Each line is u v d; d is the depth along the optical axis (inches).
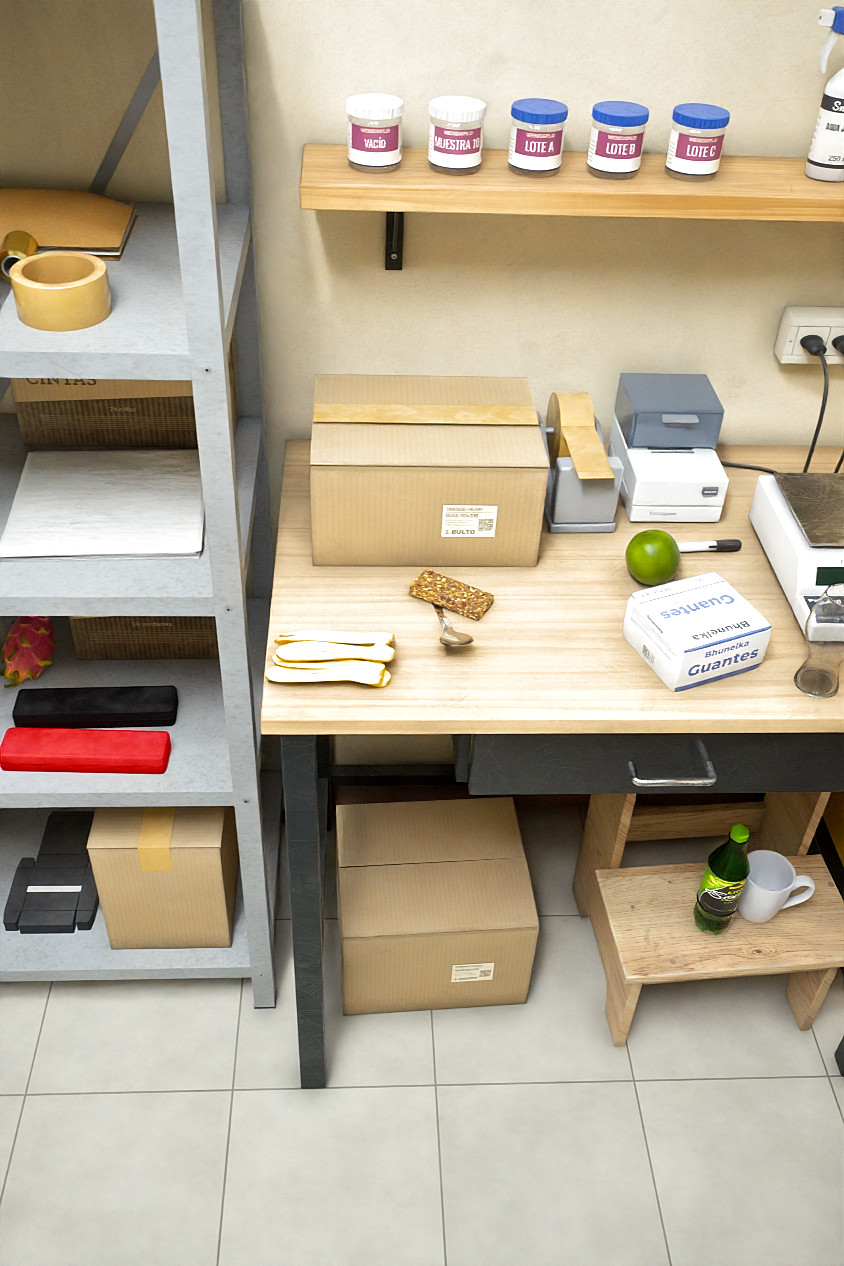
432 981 74.91
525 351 65.88
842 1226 67.21
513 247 61.88
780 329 65.34
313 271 62.23
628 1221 66.93
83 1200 66.60
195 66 39.12
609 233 61.62
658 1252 65.66
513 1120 71.39
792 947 70.60
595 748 53.37
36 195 54.50
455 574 58.96
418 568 59.23
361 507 56.75
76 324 47.19
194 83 39.47
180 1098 71.62
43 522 57.52
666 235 61.84
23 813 82.96
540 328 65.00
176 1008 76.45
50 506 58.65
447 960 73.55
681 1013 77.70
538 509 57.31
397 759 87.35
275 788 85.83
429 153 54.90
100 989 77.32
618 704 51.83
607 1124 71.44
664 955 69.77
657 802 91.95
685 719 51.31
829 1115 72.49
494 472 55.79
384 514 57.08
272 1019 76.11
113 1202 66.58
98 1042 74.32
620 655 54.49
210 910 72.11
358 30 54.66
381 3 53.96
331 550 58.36
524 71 56.18
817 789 55.98
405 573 58.85
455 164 54.31
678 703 52.04
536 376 66.94
